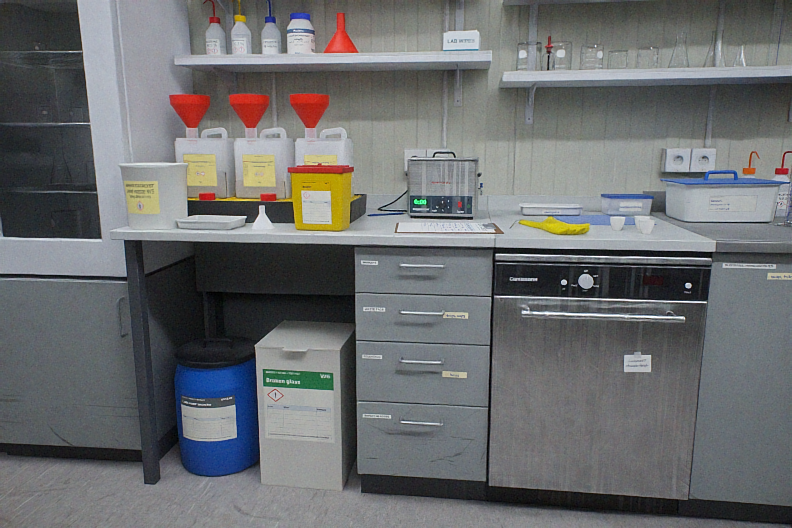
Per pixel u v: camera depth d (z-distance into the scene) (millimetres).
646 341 1754
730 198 2016
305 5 2392
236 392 2111
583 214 2294
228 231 1847
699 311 1720
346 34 2255
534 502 1983
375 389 1899
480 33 2337
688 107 2304
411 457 1929
